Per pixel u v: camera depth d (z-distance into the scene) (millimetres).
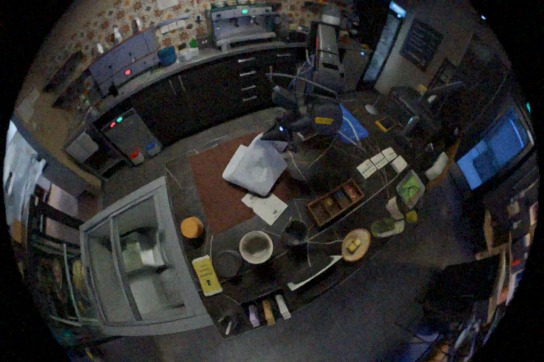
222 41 1052
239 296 354
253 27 1174
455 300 461
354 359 715
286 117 361
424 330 689
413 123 509
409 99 614
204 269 368
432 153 622
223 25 1033
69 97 614
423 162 589
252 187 464
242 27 1132
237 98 1639
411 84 1735
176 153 1664
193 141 1746
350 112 701
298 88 1973
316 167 542
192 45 1150
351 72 1956
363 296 1043
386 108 719
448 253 1118
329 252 415
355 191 498
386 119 680
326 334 896
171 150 1684
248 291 362
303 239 381
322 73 270
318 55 292
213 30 967
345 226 450
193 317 324
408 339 695
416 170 562
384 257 1200
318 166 544
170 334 803
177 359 663
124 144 1266
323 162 553
